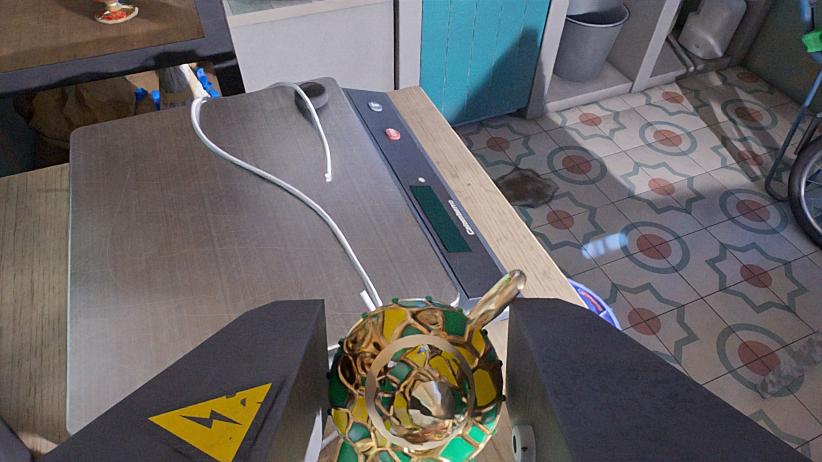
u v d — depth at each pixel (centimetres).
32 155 102.4
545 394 7.9
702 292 145.5
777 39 208.7
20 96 90.3
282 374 8.2
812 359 110.0
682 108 203.8
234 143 47.6
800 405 124.2
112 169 44.9
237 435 6.9
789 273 150.6
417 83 163.8
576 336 9.3
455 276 40.3
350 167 45.7
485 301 12.0
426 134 57.9
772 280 148.8
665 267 151.1
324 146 47.0
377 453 10.3
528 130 192.5
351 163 46.1
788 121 199.5
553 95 199.1
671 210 166.5
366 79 159.0
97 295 36.4
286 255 39.1
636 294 144.6
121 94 97.4
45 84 55.1
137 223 40.9
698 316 140.2
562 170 178.3
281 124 49.6
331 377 10.7
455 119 182.1
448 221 45.1
